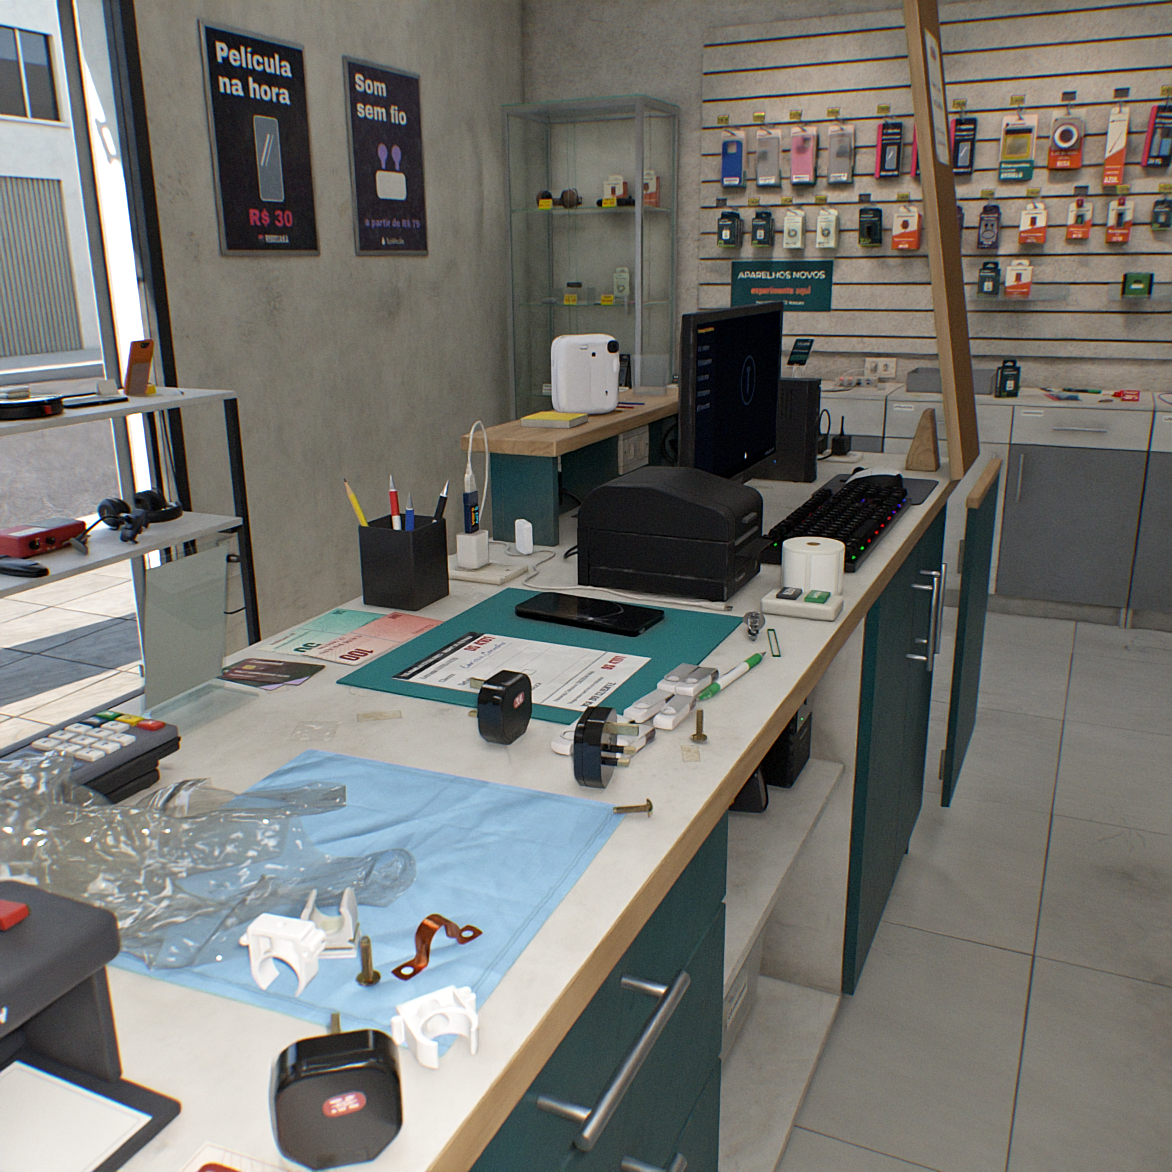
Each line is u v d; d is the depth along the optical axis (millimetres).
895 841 2066
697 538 1266
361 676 1060
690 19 4335
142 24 2879
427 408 4292
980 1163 1602
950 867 2376
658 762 879
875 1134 1657
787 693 1014
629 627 1165
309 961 591
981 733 3040
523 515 1548
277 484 3553
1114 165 3778
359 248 3786
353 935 641
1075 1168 1591
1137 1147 1627
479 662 1091
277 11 3318
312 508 3726
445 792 831
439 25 4081
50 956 470
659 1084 889
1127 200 3855
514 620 1220
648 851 747
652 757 888
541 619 1212
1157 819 2567
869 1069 1789
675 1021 910
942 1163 1603
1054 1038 1855
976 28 3913
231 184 3213
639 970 812
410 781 850
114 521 2784
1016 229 4026
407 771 866
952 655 3633
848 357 4418
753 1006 1777
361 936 655
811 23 4137
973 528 2206
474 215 4445
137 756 838
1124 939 2121
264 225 3355
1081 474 3779
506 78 4551
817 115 4213
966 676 2415
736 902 1329
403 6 3873
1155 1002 1941
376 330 3940
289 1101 471
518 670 1068
